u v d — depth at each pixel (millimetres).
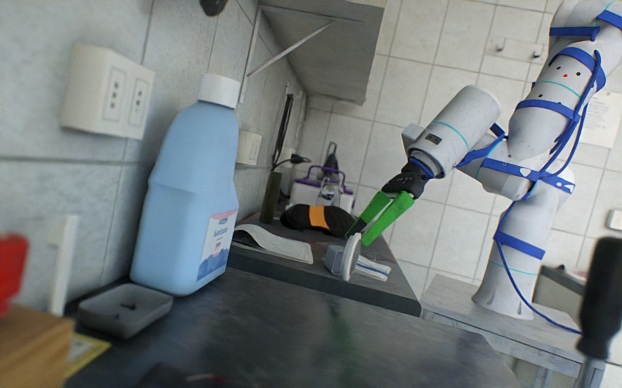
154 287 516
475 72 1839
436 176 871
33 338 252
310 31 968
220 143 520
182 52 575
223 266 632
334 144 1791
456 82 1851
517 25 1802
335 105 1934
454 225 1885
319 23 900
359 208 1943
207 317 484
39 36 327
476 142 846
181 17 549
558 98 832
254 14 853
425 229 1904
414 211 1907
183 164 508
